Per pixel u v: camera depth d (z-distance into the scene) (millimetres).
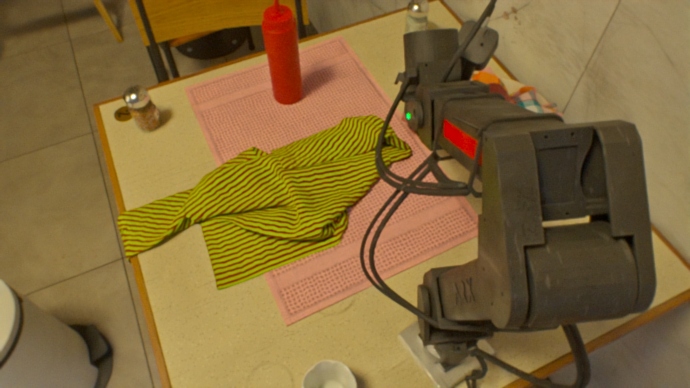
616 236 295
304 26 1234
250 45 2070
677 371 835
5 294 1044
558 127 299
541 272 283
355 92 907
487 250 315
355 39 992
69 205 1677
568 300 284
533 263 285
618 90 740
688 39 615
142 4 1126
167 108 896
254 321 677
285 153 809
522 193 285
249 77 932
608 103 766
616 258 286
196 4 1169
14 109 1924
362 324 673
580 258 286
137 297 1493
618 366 977
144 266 725
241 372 640
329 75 932
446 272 506
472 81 511
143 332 1434
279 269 716
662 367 864
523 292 283
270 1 1189
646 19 657
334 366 593
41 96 1960
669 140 690
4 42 2142
